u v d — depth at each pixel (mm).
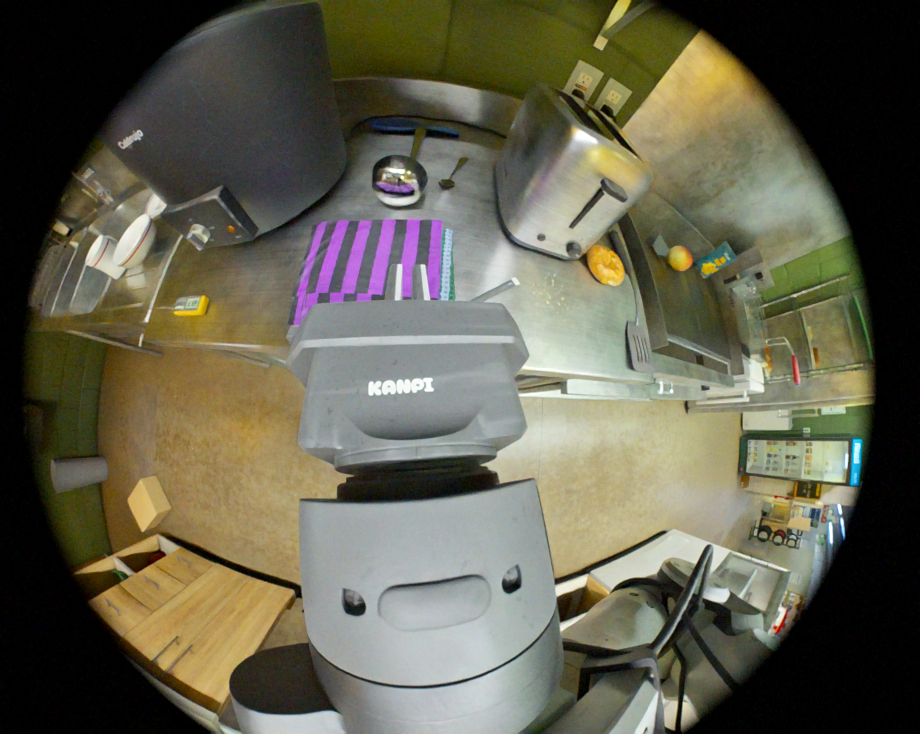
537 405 1241
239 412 958
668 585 92
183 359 909
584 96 223
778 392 608
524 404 1228
